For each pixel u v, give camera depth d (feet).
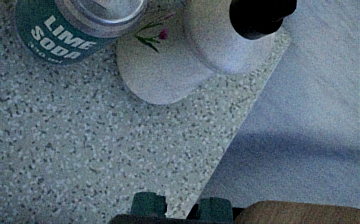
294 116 2.484
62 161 1.580
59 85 1.605
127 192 1.650
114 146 1.652
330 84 2.191
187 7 1.358
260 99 2.516
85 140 1.617
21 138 1.540
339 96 2.220
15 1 1.583
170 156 1.725
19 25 1.490
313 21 1.972
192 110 1.779
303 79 2.251
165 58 1.502
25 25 1.457
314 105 2.348
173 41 1.465
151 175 1.690
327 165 2.661
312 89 2.272
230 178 3.316
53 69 1.604
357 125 2.305
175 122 1.748
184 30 1.363
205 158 1.776
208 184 3.549
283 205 2.119
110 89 1.670
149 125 1.709
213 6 1.338
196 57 1.372
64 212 1.563
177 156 1.735
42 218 1.536
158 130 1.720
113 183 1.636
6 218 1.495
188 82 1.546
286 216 2.075
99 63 1.666
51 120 1.582
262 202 2.202
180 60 1.474
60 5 1.279
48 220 1.542
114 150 1.650
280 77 2.317
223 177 3.355
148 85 1.599
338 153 2.535
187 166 1.746
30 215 1.523
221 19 1.329
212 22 1.332
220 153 1.802
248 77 1.888
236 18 1.303
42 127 1.569
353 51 1.987
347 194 2.776
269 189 3.168
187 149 1.753
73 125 1.607
